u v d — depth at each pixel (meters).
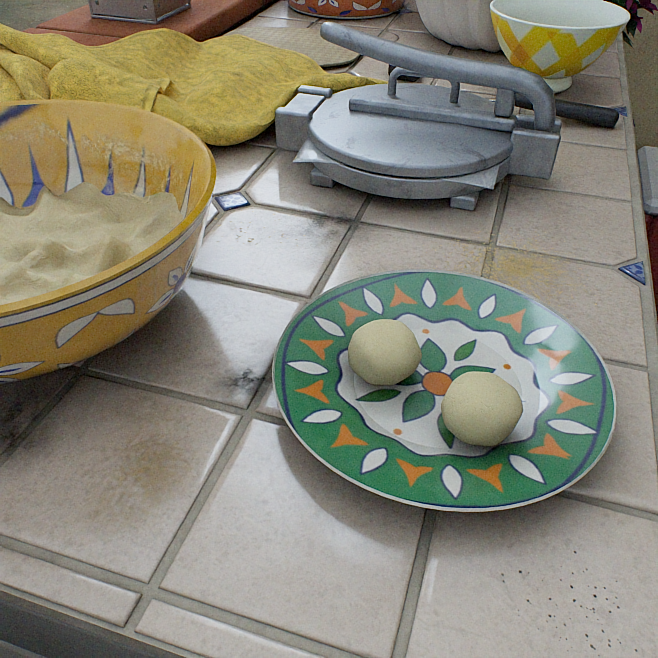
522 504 0.289
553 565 0.287
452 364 0.380
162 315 0.422
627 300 0.441
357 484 0.297
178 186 0.439
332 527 0.302
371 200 0.545
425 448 0.329
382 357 0.344
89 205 0.466
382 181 0.517
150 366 0.385
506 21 0.679
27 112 0.462
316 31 0.914
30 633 0.304
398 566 0.287
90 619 0.269
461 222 0.517
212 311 0.426
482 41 0.834
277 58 0.775
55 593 0.275
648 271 0.471
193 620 0.267
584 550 0.293
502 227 0.514
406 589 0.279
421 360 0.382
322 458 0.309
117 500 0.312
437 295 0.419
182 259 0.351
